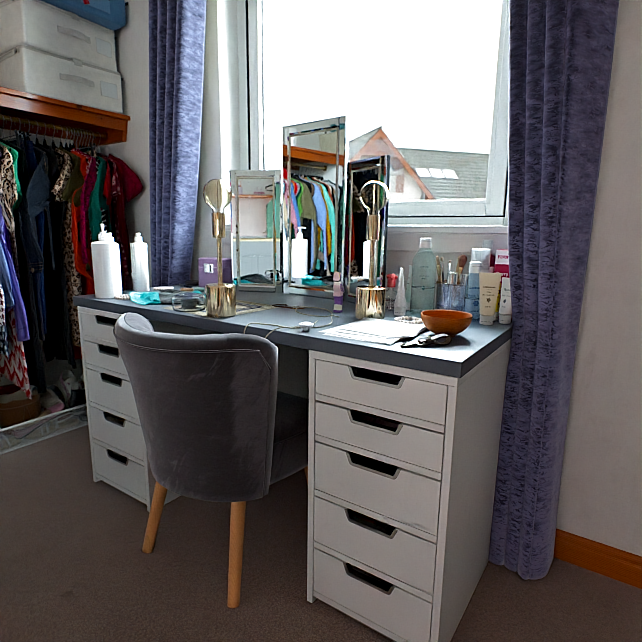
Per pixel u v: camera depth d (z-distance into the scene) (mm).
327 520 1160
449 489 957
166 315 1398
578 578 1343
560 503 1410
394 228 1544
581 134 1132
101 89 2126
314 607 1229
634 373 1249
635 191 1185
